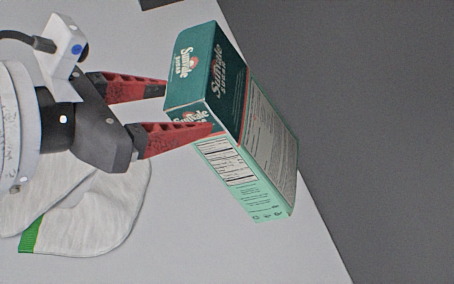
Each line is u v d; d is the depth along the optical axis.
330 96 1.016
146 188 1.272
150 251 1.213
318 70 1.031
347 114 0.974
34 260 1.207
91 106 0.728
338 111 1.004
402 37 0.752
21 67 0.684
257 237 1.225
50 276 1.192
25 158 0.678
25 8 1.506
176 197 1.265
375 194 0.966
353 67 0.904
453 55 0.665
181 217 1.245
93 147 0.713
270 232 1.229
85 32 1.465
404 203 0.882
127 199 1.253
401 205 0.893
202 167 1.296
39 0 1.517
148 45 1.443
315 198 1.243
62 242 1.213
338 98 0.988
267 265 1.199
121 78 0.788
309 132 1.161
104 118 0.721
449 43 0.665
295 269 1.195
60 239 1.216
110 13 1.491
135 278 1.189
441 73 0.697
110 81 0.777
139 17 1.483
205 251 1.213
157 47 1.440
